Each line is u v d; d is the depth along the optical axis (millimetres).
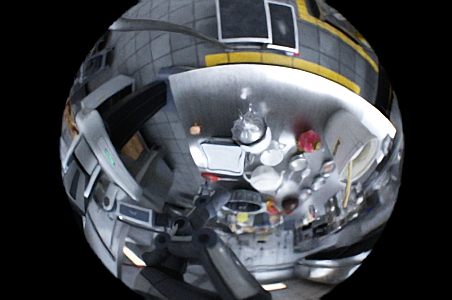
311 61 656
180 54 793
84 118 93
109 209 236
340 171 214
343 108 250
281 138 401
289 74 245
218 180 662
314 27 351
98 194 896
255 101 325
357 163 234
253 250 3257
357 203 404
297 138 387
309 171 494
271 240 3493
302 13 270
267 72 257
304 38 505
